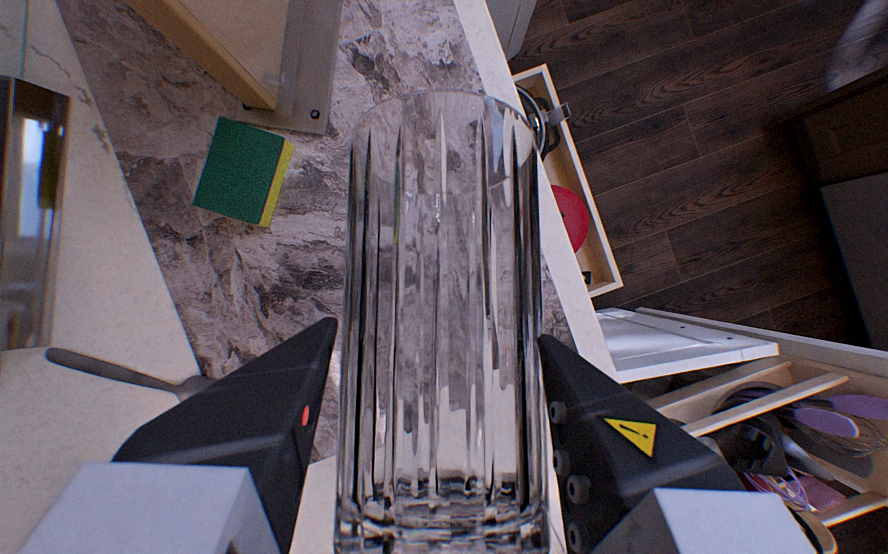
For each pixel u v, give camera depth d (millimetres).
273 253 358
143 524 50
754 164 1278
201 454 68
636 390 896
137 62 351
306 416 89
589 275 1016
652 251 1283
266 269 358
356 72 354
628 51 1262
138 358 361
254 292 358
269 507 69
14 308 333
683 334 727
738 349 587
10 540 365
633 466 77
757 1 1262
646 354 651
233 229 356
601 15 1258
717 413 560
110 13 349
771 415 553
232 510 53
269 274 358
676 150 1274
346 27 352
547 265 361
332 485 367
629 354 664
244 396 82
